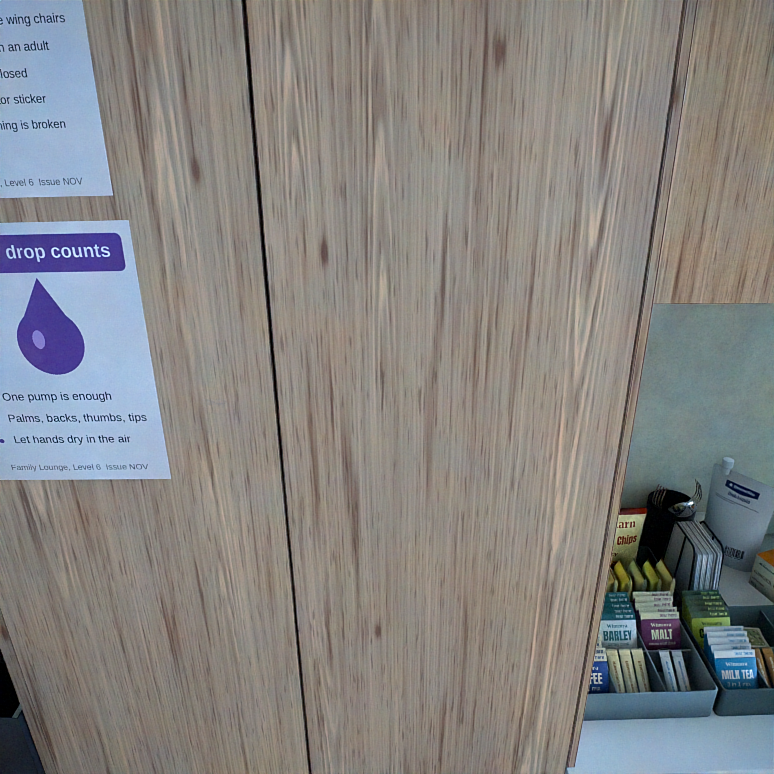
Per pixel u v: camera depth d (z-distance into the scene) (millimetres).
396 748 938
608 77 581
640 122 597
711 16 782
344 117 594
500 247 644
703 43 795
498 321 675
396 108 591
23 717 912
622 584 1196
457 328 678
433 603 827
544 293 663
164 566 800
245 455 737
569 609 833
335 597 822
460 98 588
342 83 582
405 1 556
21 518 770
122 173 612
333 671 874
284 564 800
